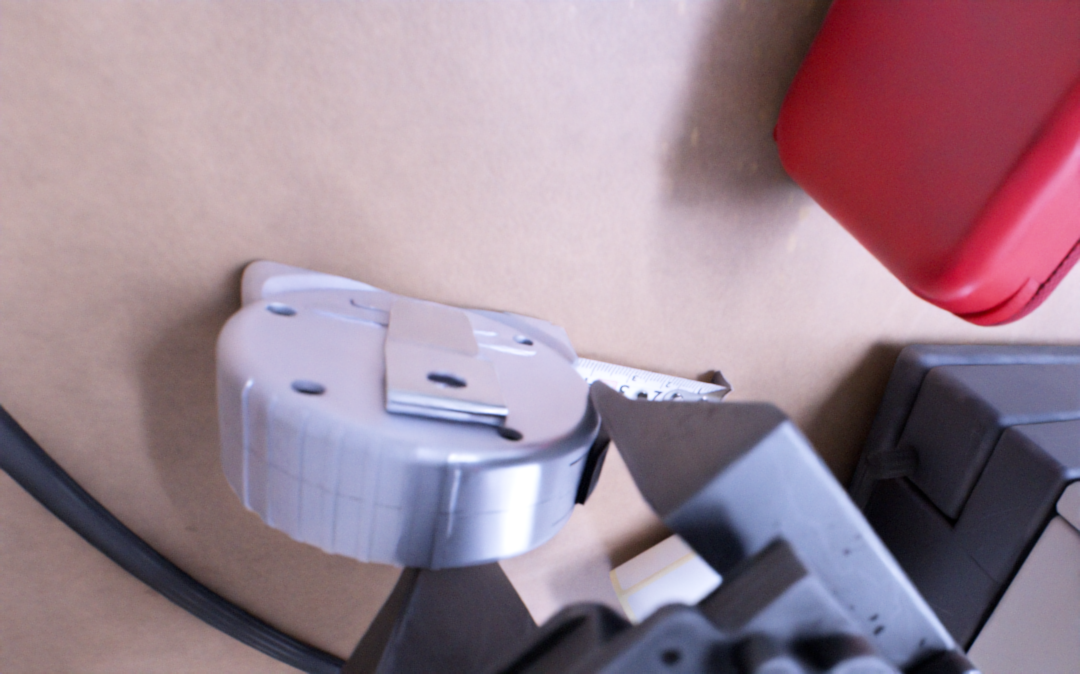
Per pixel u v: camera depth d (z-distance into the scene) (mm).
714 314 191
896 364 226
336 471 105
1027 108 113
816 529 90
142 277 124
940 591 224
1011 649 201
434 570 127
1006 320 142
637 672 68
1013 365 233
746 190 172
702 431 92
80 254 118
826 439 250
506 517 123
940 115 125
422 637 111
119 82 108
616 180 155
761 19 148
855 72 139
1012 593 198
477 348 136
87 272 120
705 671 71
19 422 129
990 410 197
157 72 109
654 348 188
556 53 134
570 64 136
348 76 121
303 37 115
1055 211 119
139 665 173
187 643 176
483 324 149
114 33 104
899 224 131
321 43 116
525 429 122
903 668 108
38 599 151
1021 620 196
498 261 153
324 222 133
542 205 150
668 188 162
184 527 157
